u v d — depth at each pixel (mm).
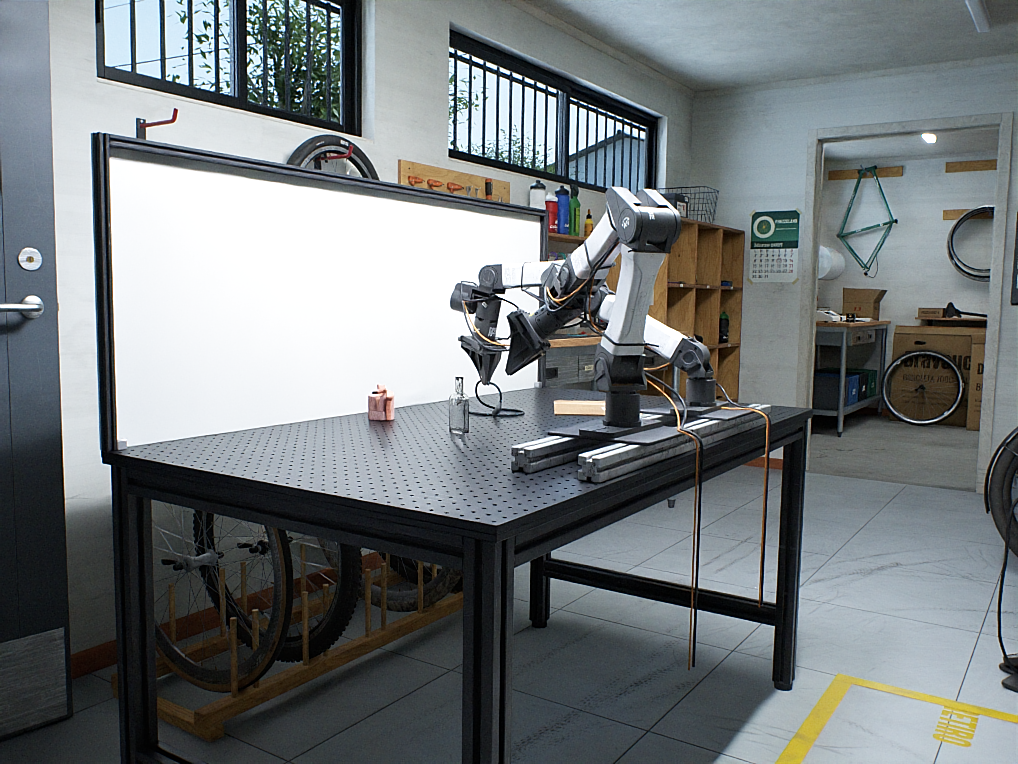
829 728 2182
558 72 4373
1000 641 2438
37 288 2034
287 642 2424
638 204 1488
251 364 1840
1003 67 4724
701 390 1878
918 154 7882
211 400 1761
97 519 2437
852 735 2148
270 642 2102
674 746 2086
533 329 1760
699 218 5743
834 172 8359
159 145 1603
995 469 3388
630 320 1535
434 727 2162
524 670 2503
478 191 3790
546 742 2097
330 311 2021
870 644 2725
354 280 2080
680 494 4805
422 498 1237
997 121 4749
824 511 4458
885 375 7847
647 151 5417
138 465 1510
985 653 2663
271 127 2854
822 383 7028
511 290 2644
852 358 8414
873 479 5285
